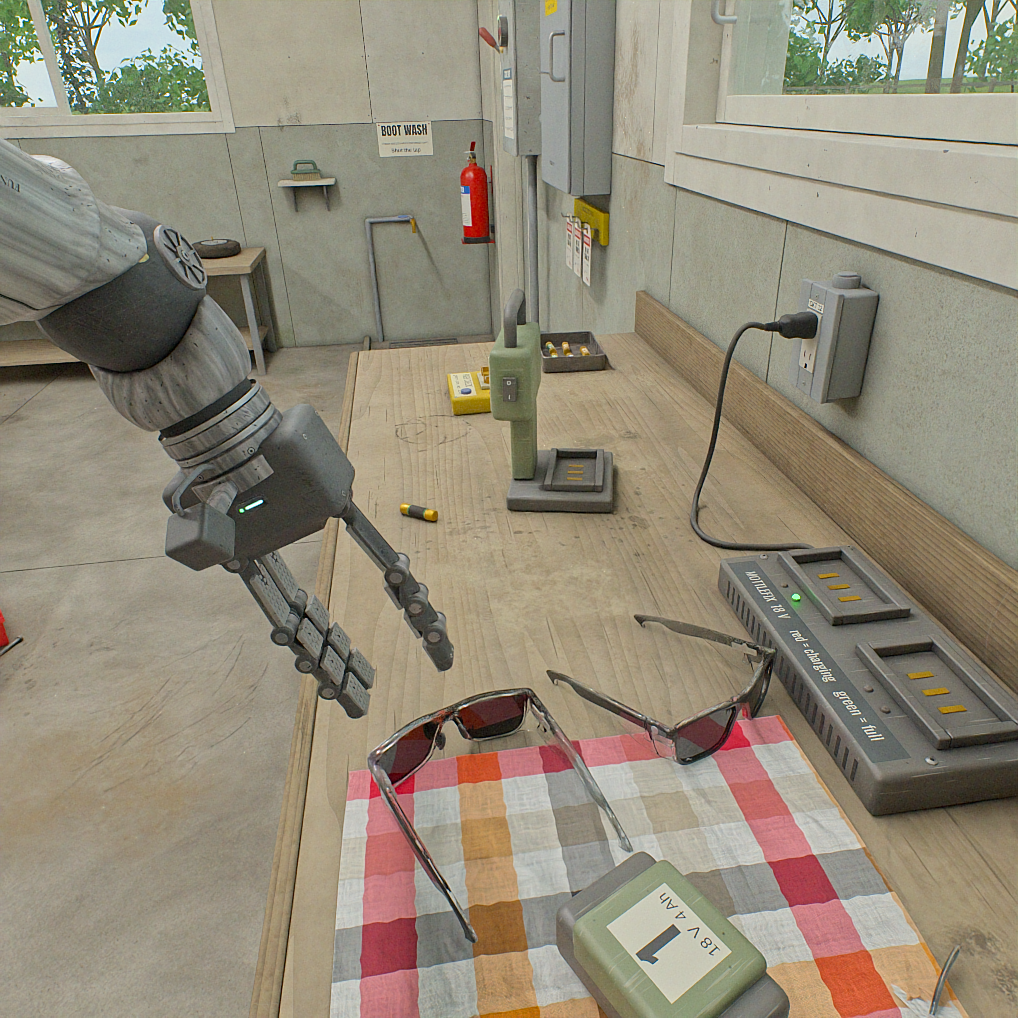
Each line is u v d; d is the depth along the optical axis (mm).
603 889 460
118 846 1603
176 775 1765
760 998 404
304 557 2583
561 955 461
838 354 868
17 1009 1326
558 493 984
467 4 4096
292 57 4089
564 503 975
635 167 1659
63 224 328
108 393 410
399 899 516
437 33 4135
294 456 424
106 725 1914
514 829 561
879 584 736
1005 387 678
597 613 792
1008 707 589
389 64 4167
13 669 2116
